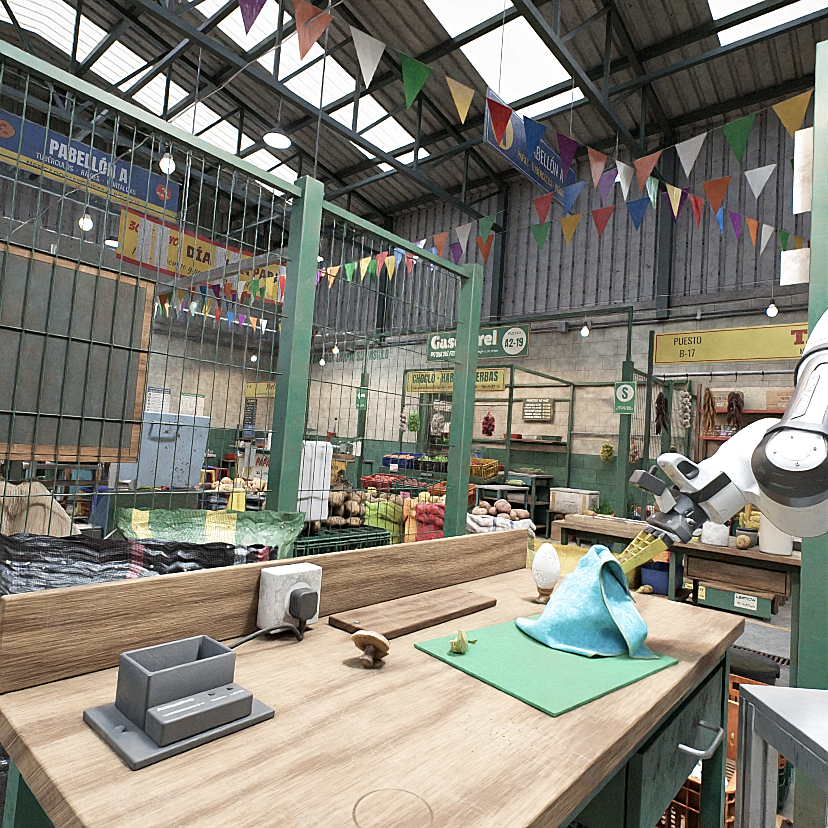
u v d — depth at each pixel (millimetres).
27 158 6262
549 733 575
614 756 570
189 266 7706
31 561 890
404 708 607
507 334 5939
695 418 6912
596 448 7701
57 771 455
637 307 7493
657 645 877
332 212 2039
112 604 653
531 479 7618
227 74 7784
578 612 816
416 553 1072
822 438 713
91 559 899
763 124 6845
